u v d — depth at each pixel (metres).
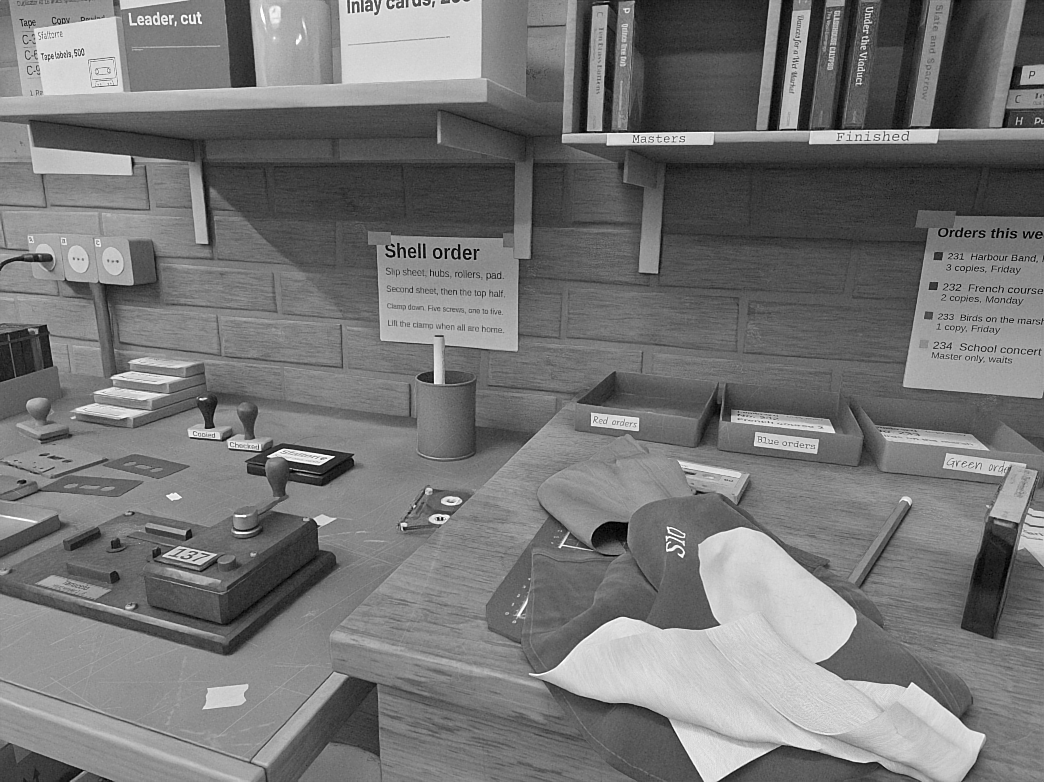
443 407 0.799
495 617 0.382
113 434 0.884
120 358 1.173
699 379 0.859
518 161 0.863
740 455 0.655
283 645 0.470
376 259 0.967
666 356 0.866
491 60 0.662
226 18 0.705
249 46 0.748
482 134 0.724
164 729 0.393
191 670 0.443
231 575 0.468
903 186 0.740
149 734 0.389
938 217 0.732
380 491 0.727
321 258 0.997
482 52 0.644
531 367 0.928
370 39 0.683
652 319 0.861
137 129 0.871
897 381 0.786
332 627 0.492
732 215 0.800
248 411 0.819
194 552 0.490
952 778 0.273
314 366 1.049
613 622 0.339
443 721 0.381
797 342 0.811
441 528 0.493
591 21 0.629
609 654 0.315
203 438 0.870
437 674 0.352
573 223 0.868
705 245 0.819
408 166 0.922
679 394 0.832
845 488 0.582
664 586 0.357
